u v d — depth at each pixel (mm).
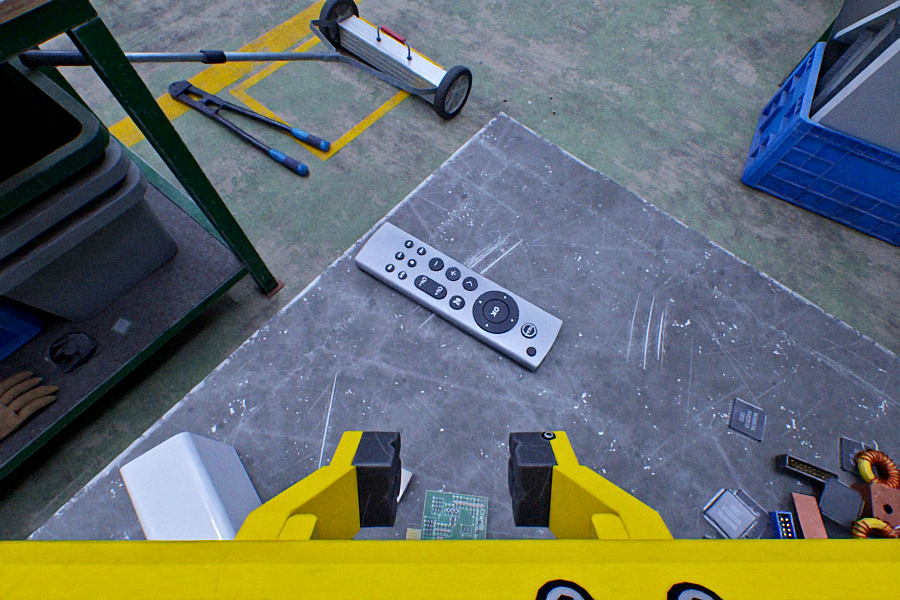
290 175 1432
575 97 1659
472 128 1563
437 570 66
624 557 69
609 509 91
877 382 299
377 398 275
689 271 327
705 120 1647
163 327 1017
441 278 300
